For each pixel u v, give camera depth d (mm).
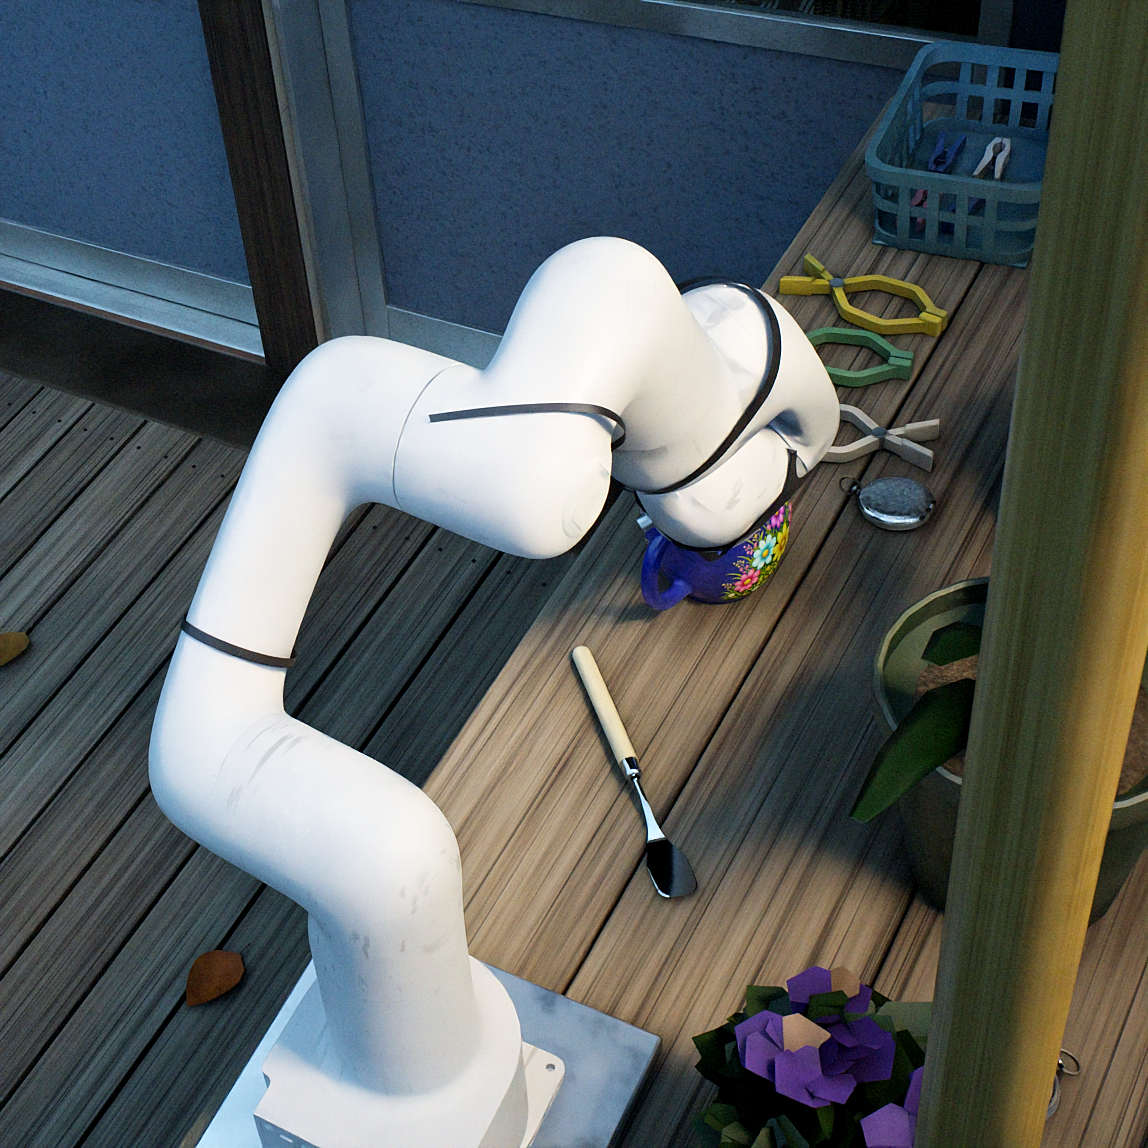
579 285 907
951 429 1423
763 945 1134
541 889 1194
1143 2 319
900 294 1541
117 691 2446
